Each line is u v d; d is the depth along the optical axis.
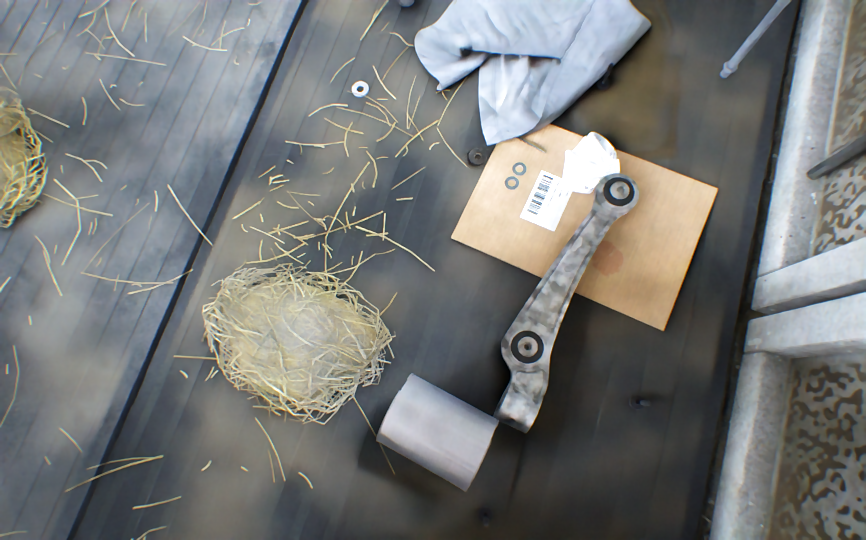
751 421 0.567
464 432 0.518
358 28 0.773
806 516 0.481
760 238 0.669
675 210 0.666
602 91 0.718
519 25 0.726
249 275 0.653
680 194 0.670
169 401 0.656
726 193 0.673
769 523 0.532
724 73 0.703
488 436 0.520
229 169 0.734
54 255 0.715
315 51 0.768
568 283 0.630
